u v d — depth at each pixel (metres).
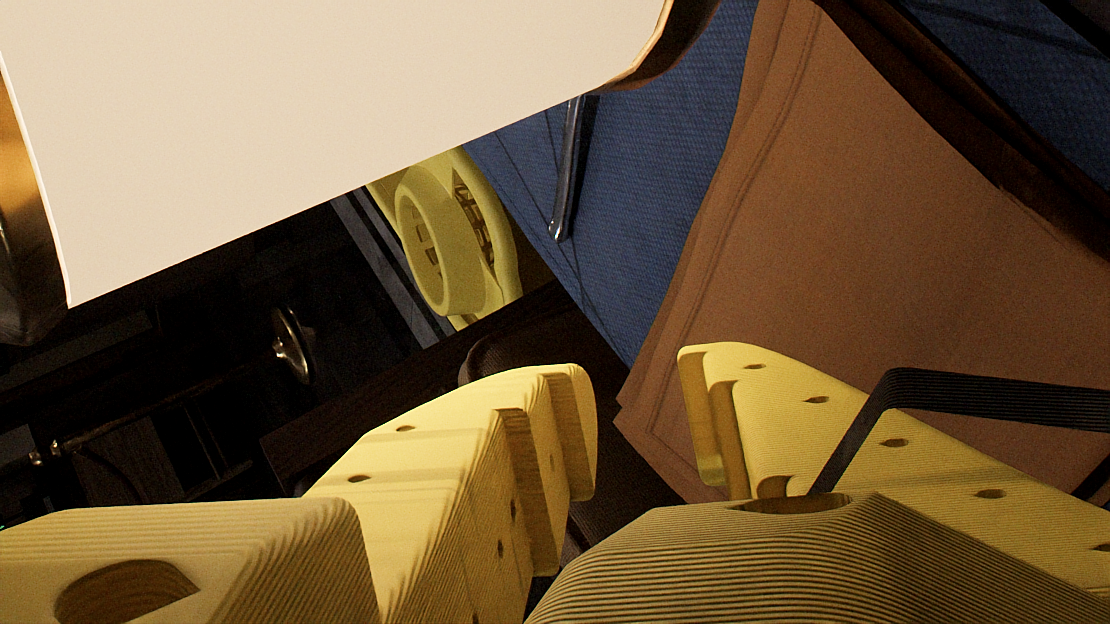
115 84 0.111
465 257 1.633
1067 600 0.054
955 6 0.337
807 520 0.054
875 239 0.377
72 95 0.109
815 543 0.051
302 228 4.223
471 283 1.643
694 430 0.118
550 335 0.697
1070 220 0.311
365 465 0.104
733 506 0.058
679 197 0.494
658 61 0.143
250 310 5.464
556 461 0.118
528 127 0.591
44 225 0.114
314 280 4.314
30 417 6.485
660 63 0.144
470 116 0.135
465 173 1.593
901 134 0.345
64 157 0.112
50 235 0.115
